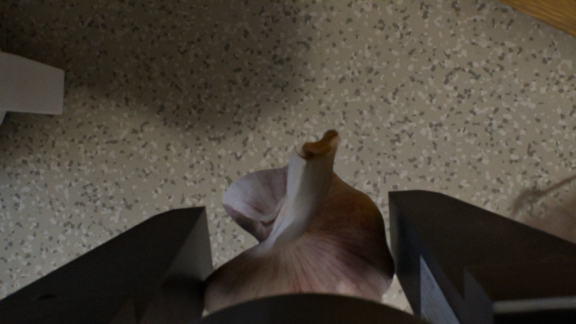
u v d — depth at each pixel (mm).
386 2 259
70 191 272
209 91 266
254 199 140
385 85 262
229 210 149
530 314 73
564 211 260
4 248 275
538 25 257
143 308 93
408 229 129
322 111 264
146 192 270
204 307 143
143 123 268
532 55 258
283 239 126
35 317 79
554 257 86
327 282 130
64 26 267
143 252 122
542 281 77
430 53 260
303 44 262
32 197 273
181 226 139
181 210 154
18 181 273
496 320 73
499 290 76
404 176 264
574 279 77
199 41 265
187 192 269
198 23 264
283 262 131
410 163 263
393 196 150
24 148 272
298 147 265
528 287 76
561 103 258
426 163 263
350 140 264
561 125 259
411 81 261
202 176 268
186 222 142
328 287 130
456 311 91
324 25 261
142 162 269
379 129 263
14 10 268
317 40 262
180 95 267
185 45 265
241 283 129
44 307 83
